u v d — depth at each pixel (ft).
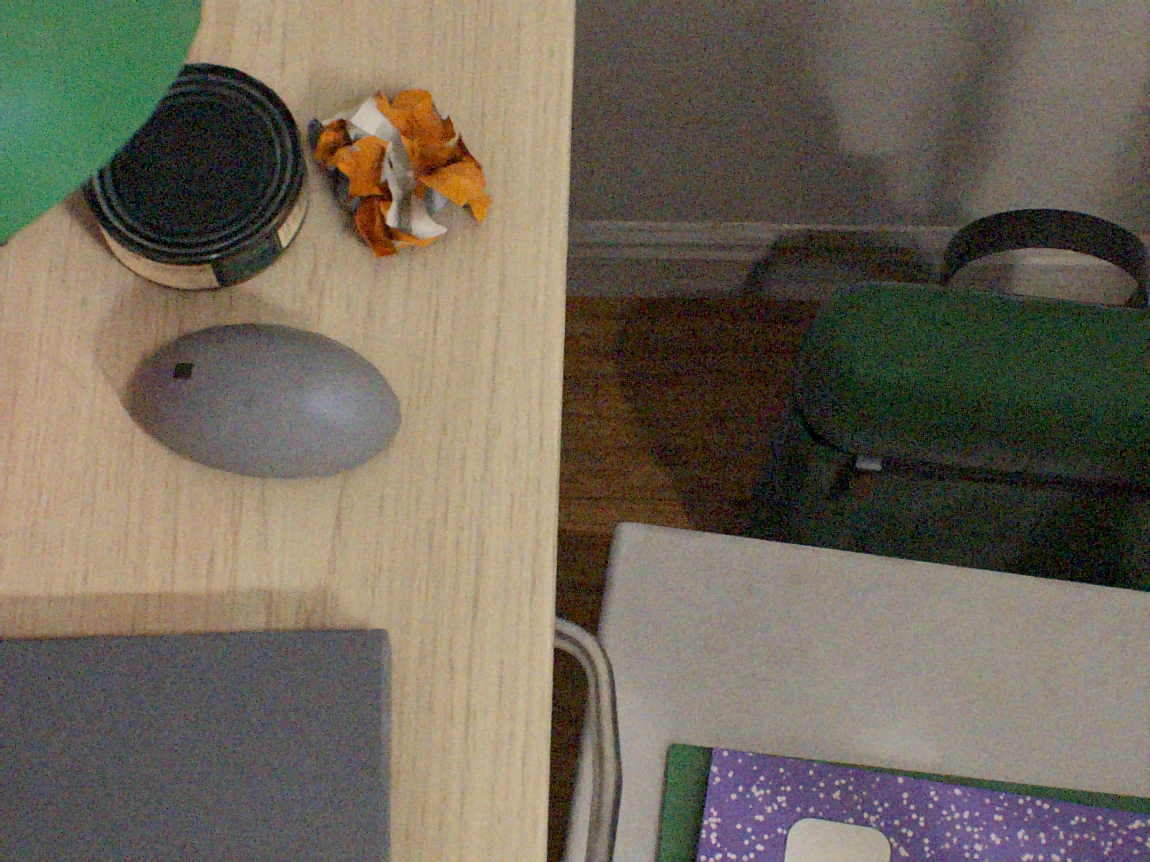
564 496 5.621
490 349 3.098
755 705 3.912
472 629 2.960
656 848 3.829
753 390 5.710
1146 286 4.318
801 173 5.297
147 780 2.831
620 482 5.631
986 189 5.342
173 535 3.013
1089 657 3.930
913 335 4.306
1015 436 4.324
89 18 2.145
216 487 3.036
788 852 3.769
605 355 5.751
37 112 2.113
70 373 3.098
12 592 2.990
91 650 2.891
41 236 3.171
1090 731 3.885
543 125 3.217
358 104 3.188
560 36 3.267
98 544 3.011
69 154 2.137
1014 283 5.676
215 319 3.122
